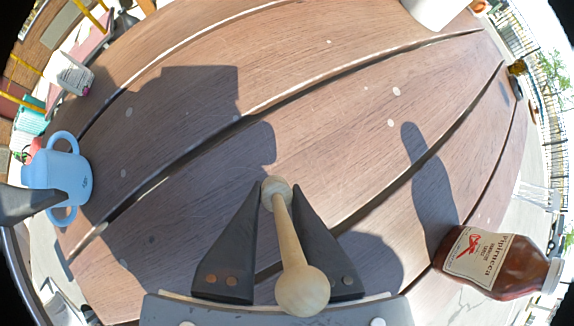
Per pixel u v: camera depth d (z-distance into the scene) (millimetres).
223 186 174
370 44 209
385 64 208
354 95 197
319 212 181
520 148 261
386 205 189
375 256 183
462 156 212
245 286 56
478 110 230
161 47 178
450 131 229
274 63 191
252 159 179
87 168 139
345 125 192
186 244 164
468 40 261
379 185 191
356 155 191
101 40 606
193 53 182
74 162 117
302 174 183
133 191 162
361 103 197
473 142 219
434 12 191
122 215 156
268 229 175
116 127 163
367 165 191
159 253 158
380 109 199
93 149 156
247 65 187
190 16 187
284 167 182
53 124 139
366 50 207
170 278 156
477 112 229
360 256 181
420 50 222
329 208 183
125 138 164
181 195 168
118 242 151
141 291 148
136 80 180
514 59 1840
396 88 206
